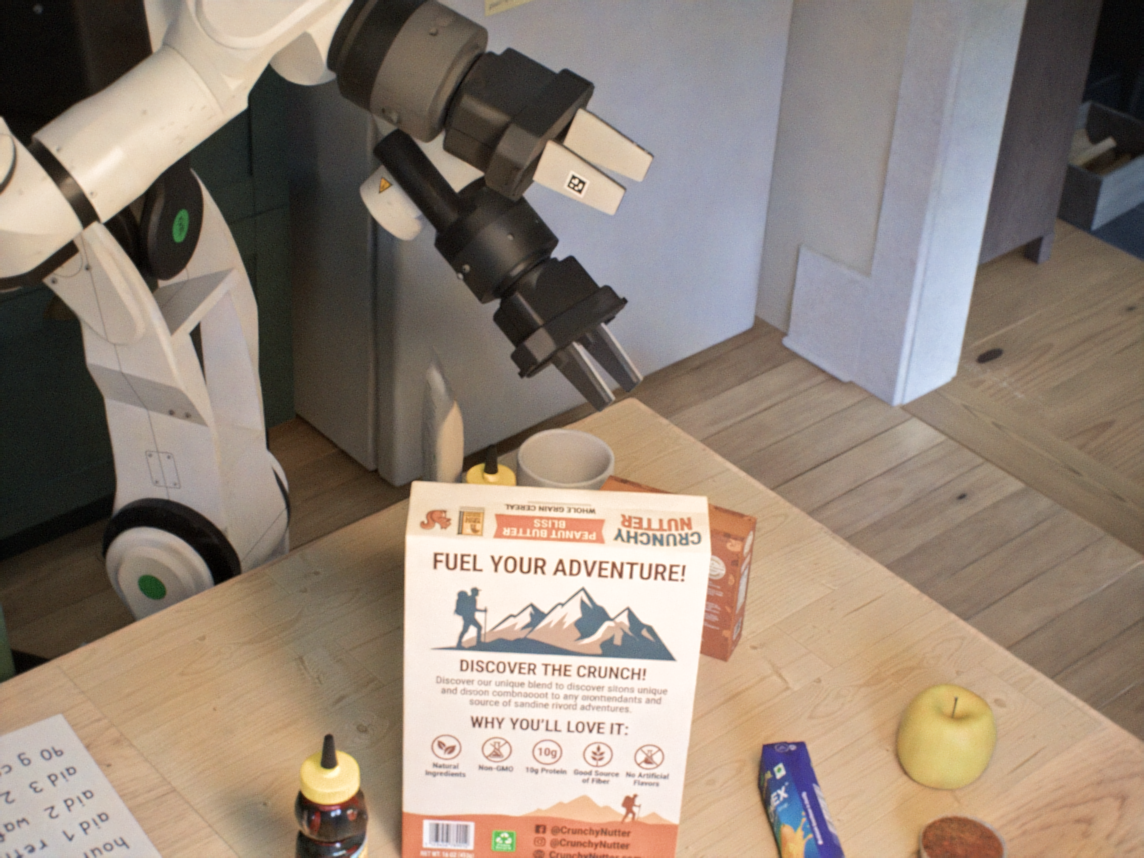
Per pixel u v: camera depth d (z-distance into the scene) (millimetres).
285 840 1562
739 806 1615
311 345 3148
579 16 2890
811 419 3385
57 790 1592
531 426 3250
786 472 3262
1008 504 3222
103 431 2905
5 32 1682
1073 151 4110
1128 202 4006
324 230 3000
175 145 1386
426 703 1461
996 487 3257
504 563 1388
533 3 2819
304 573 1819
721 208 3307
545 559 1386
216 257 1965
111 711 1666
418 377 3019
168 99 1374
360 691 1700
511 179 1366
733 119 3222
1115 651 2949
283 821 1578
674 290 3326
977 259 3382
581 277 1816
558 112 1389
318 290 3074
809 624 1798
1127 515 3209
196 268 1980
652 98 3073
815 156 3390
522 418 3223
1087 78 4500
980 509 3208
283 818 1580
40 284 2705
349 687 1703
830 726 1694
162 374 1869
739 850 1577
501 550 1382
